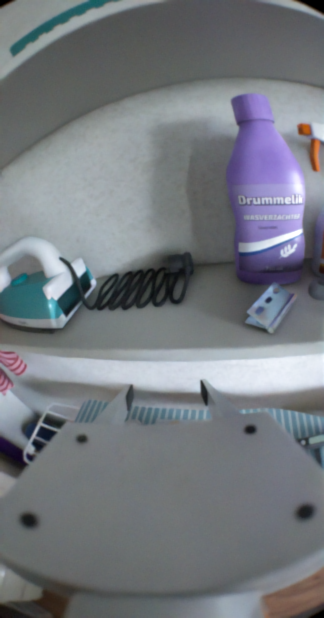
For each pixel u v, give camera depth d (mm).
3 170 304
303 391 526
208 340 208
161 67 126
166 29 52
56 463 65
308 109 145
